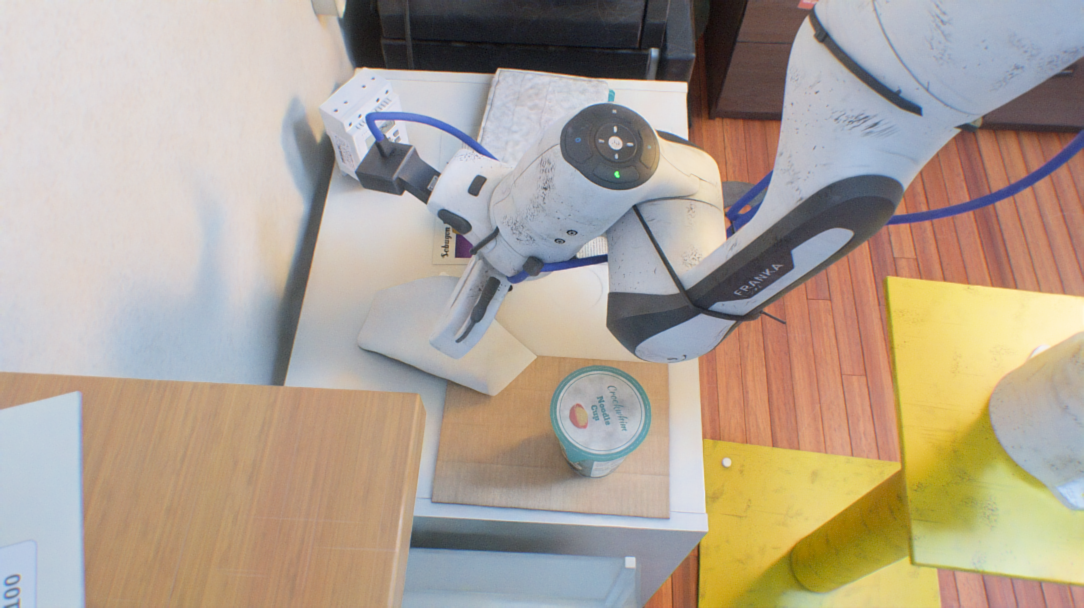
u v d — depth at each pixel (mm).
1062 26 353
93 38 520
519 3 1015
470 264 754
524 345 860
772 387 1758
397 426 341
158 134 610
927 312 913
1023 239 1952
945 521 797
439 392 833
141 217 591
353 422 342
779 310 1852
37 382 350
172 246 640
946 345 892
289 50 886
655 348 591
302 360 850
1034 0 348
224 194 734
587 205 551
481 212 647
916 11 380
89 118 520
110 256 553
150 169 600
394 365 848
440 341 715
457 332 692
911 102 407
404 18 1009
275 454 335
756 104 2014
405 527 328
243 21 758
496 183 661
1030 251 1935
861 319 1842
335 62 1063
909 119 416
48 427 337
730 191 2006
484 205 650
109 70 540
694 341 583
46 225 482
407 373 843
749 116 2123
